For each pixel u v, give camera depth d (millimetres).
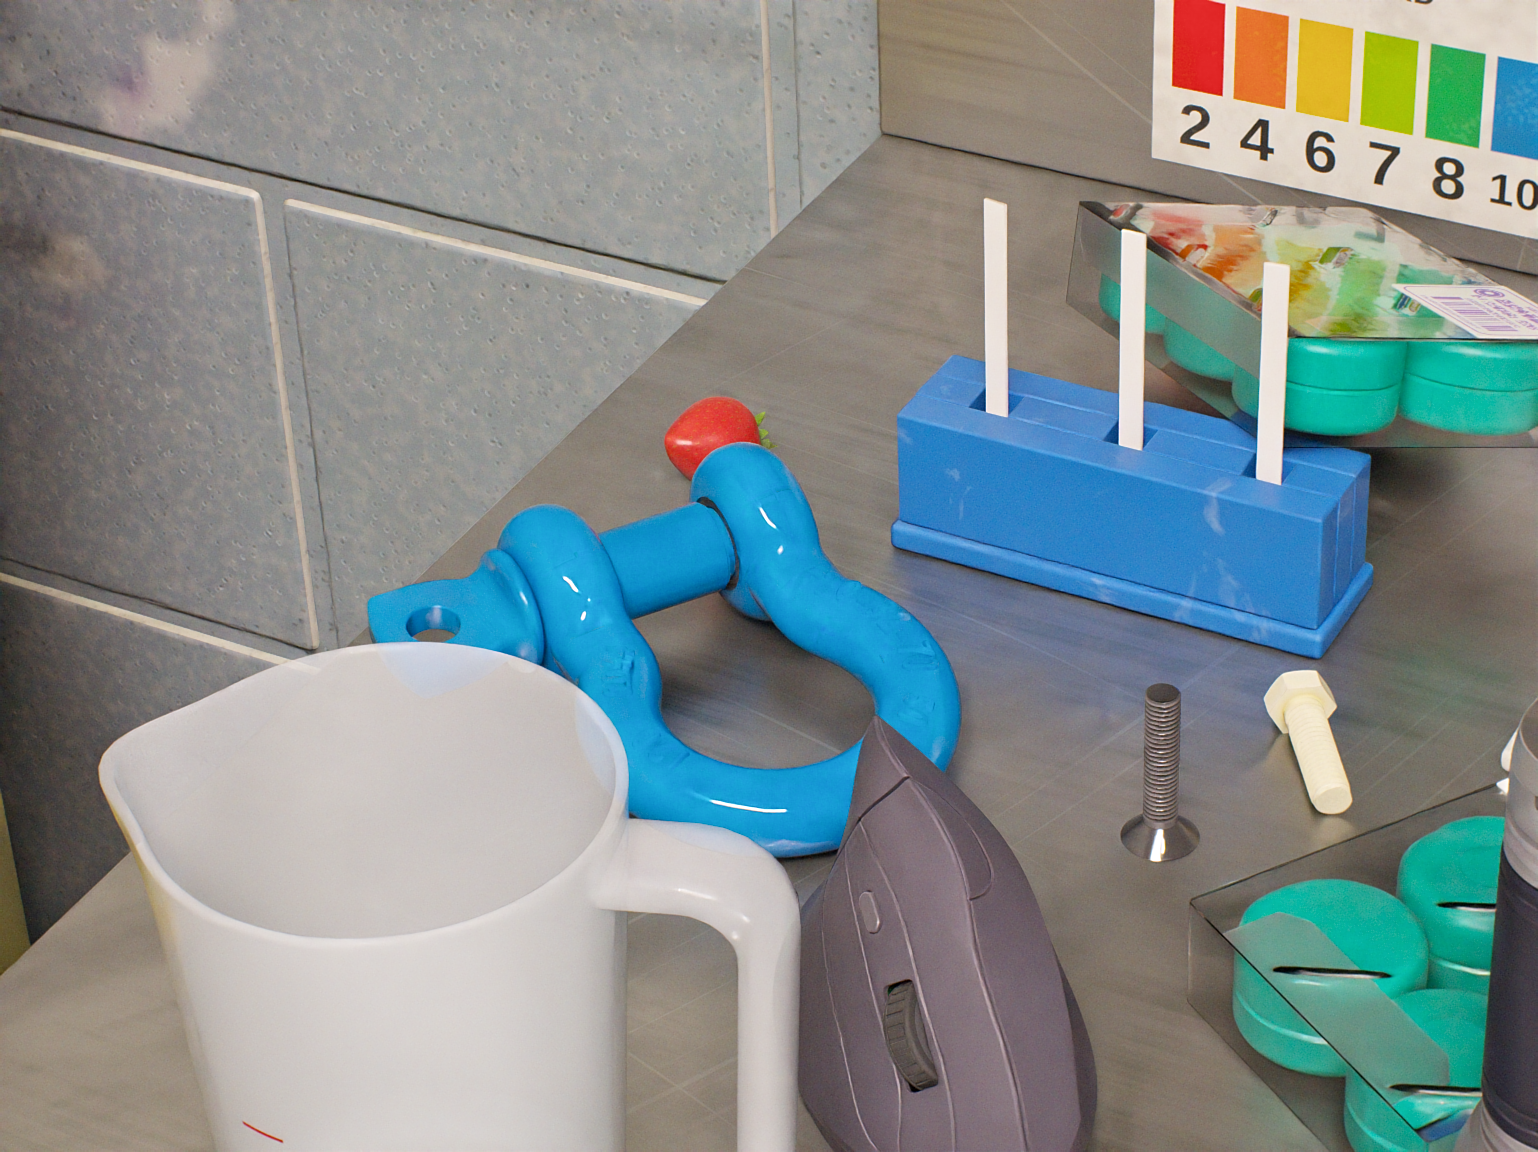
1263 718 910
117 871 880
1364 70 1059
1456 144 1058
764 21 1188
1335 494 916
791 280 1087
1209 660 930
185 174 1345
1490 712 909
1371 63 1057
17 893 1373
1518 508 978
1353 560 937
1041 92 1119
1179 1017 825
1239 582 928
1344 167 1079
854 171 1137
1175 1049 816
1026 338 1056
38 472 1461
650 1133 802
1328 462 927
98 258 1384
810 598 913
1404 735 903
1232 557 926
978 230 1106
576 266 1280
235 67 1303
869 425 1023
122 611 1485
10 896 1333
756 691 927
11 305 1419
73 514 1464
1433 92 1053
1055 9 1101
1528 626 936
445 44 1252
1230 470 926
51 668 1519
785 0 1182
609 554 920
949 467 954
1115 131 1113
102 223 1373
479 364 1320
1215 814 881
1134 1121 799
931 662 895
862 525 984
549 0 1222
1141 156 1113
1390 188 1075
